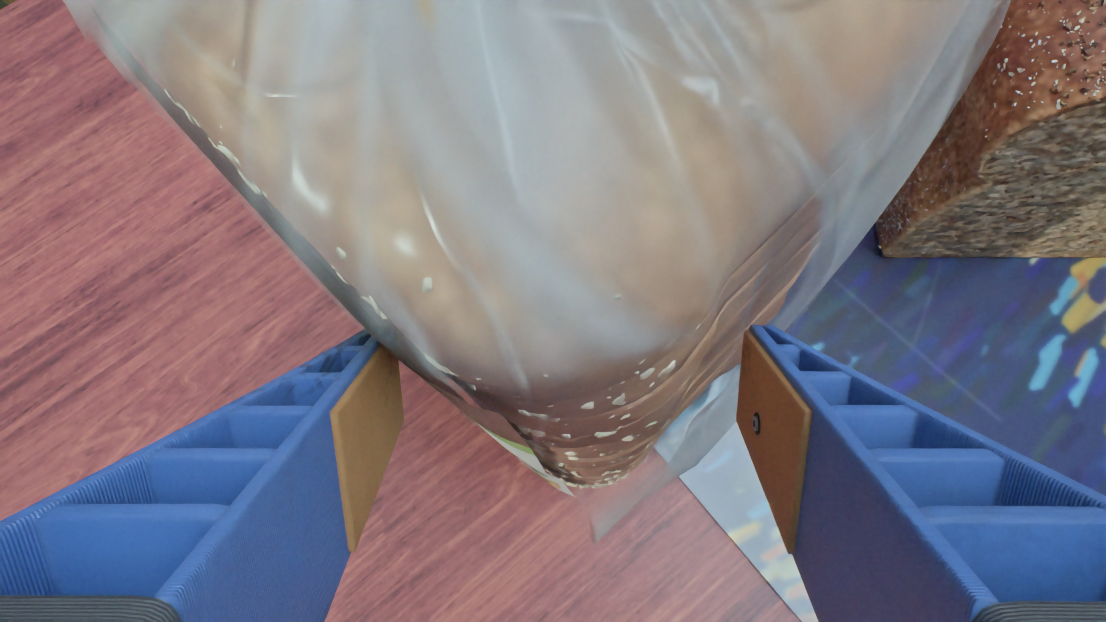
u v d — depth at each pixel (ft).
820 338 1.034
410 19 0.227
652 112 0.241
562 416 0.320
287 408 0.304
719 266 0.263
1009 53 0.747
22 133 1.198
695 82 0.243
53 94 1.220
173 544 0.230
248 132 0.271
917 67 0.288
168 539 0.229
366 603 0.950
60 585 0.237
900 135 0.270
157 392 1.050
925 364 1.017
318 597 0.293
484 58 0.219
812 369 0.360
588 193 0.238
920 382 1.009
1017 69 0.738
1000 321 1.032
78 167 1.174
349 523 0.328
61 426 1.040
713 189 0.245
